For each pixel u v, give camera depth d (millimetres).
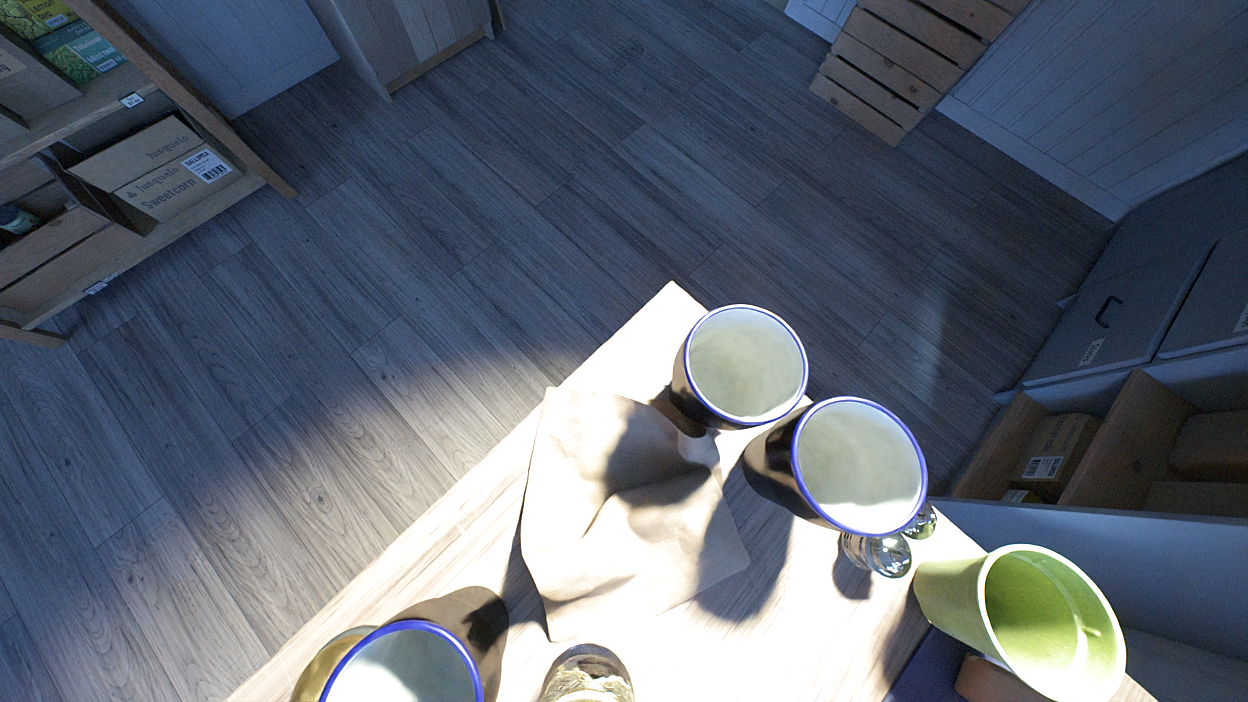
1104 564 843
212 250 1370
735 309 285
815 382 1285
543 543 325
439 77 1651
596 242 1425
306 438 1184
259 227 1404
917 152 1600
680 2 1841
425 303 1332
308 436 1186
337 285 1343
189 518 1108
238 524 1107
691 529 326
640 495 344
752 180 1532
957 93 1596
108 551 1077
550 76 1671
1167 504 801
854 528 239
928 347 1335
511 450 371
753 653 326
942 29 1266
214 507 1118
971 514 1057
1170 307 978
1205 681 784
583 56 1714
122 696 980
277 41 1492
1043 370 1163
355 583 333
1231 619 716
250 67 1493
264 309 1308
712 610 335
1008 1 1134
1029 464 1090
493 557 342
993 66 1471
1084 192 1522
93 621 1026
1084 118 1397
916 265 1434
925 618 337
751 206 1494
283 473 1152
